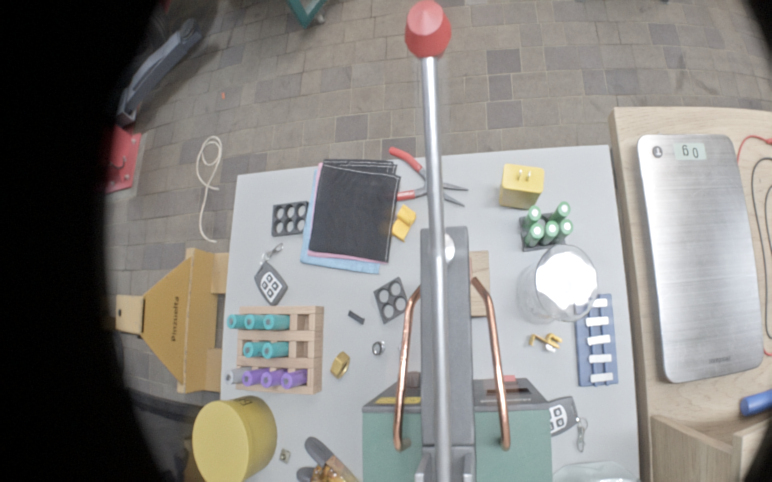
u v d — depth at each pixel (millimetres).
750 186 483
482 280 462
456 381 247
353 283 507
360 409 470
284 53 1662
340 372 474
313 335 466
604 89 1468
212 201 1528
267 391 455
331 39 1648
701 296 431
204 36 1762
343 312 499
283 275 519
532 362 463
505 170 447
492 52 1550
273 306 479
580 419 437
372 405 323
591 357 439
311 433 468
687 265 441
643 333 458
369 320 494
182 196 1553
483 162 528
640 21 1528
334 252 500
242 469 390
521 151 526
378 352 469
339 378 466
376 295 490
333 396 476
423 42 197
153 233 1531
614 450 430
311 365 458
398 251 511
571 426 432
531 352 466
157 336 1046
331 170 534
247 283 521
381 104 1544
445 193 513
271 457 458
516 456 300
